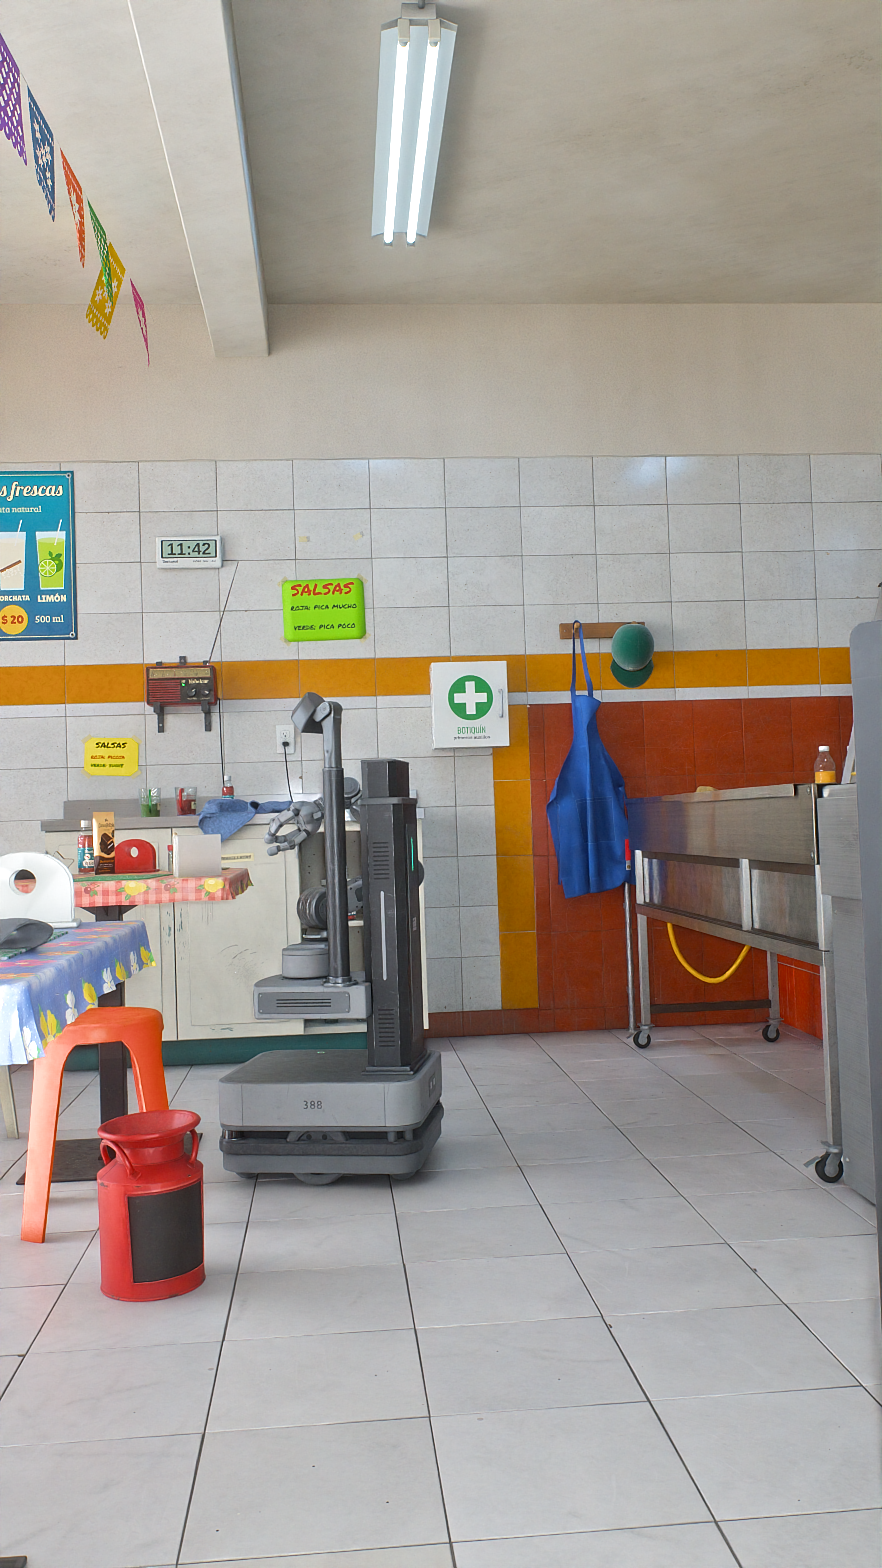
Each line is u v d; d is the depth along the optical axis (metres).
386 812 3.141
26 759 5.025
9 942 1.338
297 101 3.740
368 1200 2.932
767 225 4.635
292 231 4.556
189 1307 2.312
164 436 5.125
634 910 5.196
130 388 5.122
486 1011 5.132
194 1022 4.633
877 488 5.347
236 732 5.096
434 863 5.138
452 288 5.090
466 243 4.698
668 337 5.308
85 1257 2.604
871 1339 2.072
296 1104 3.047
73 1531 1.582
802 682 5.289
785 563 5.303
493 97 3.754
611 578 5.241
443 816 5.148
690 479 5.284
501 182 4.257
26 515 5.057
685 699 5.247
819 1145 3.277
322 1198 2.960
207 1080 4.399
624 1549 1.503
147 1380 2.010
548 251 4.787
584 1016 5.162
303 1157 3.047
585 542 5.238
